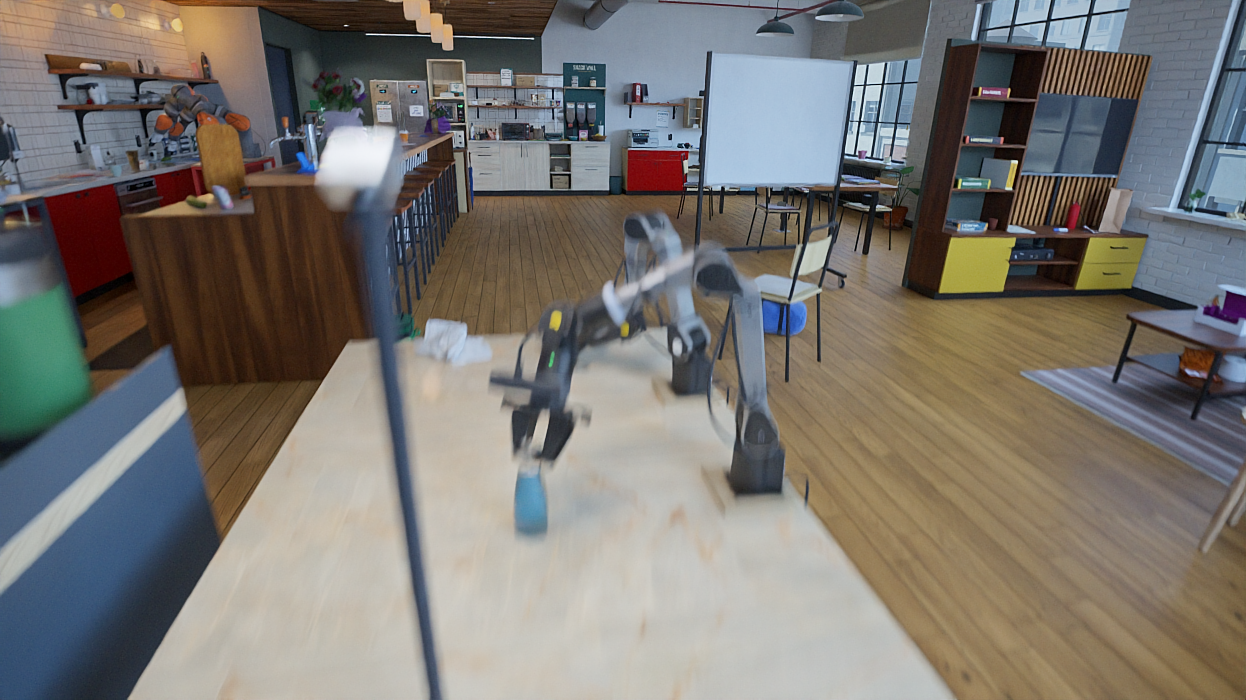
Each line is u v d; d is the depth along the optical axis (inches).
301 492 41.39
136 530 35.96
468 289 195.57
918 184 316.51
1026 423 117.04
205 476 94.59
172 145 244.95
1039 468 101.89
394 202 171.55
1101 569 78.52
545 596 33.10
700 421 52.29
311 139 137.24
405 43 378.77
